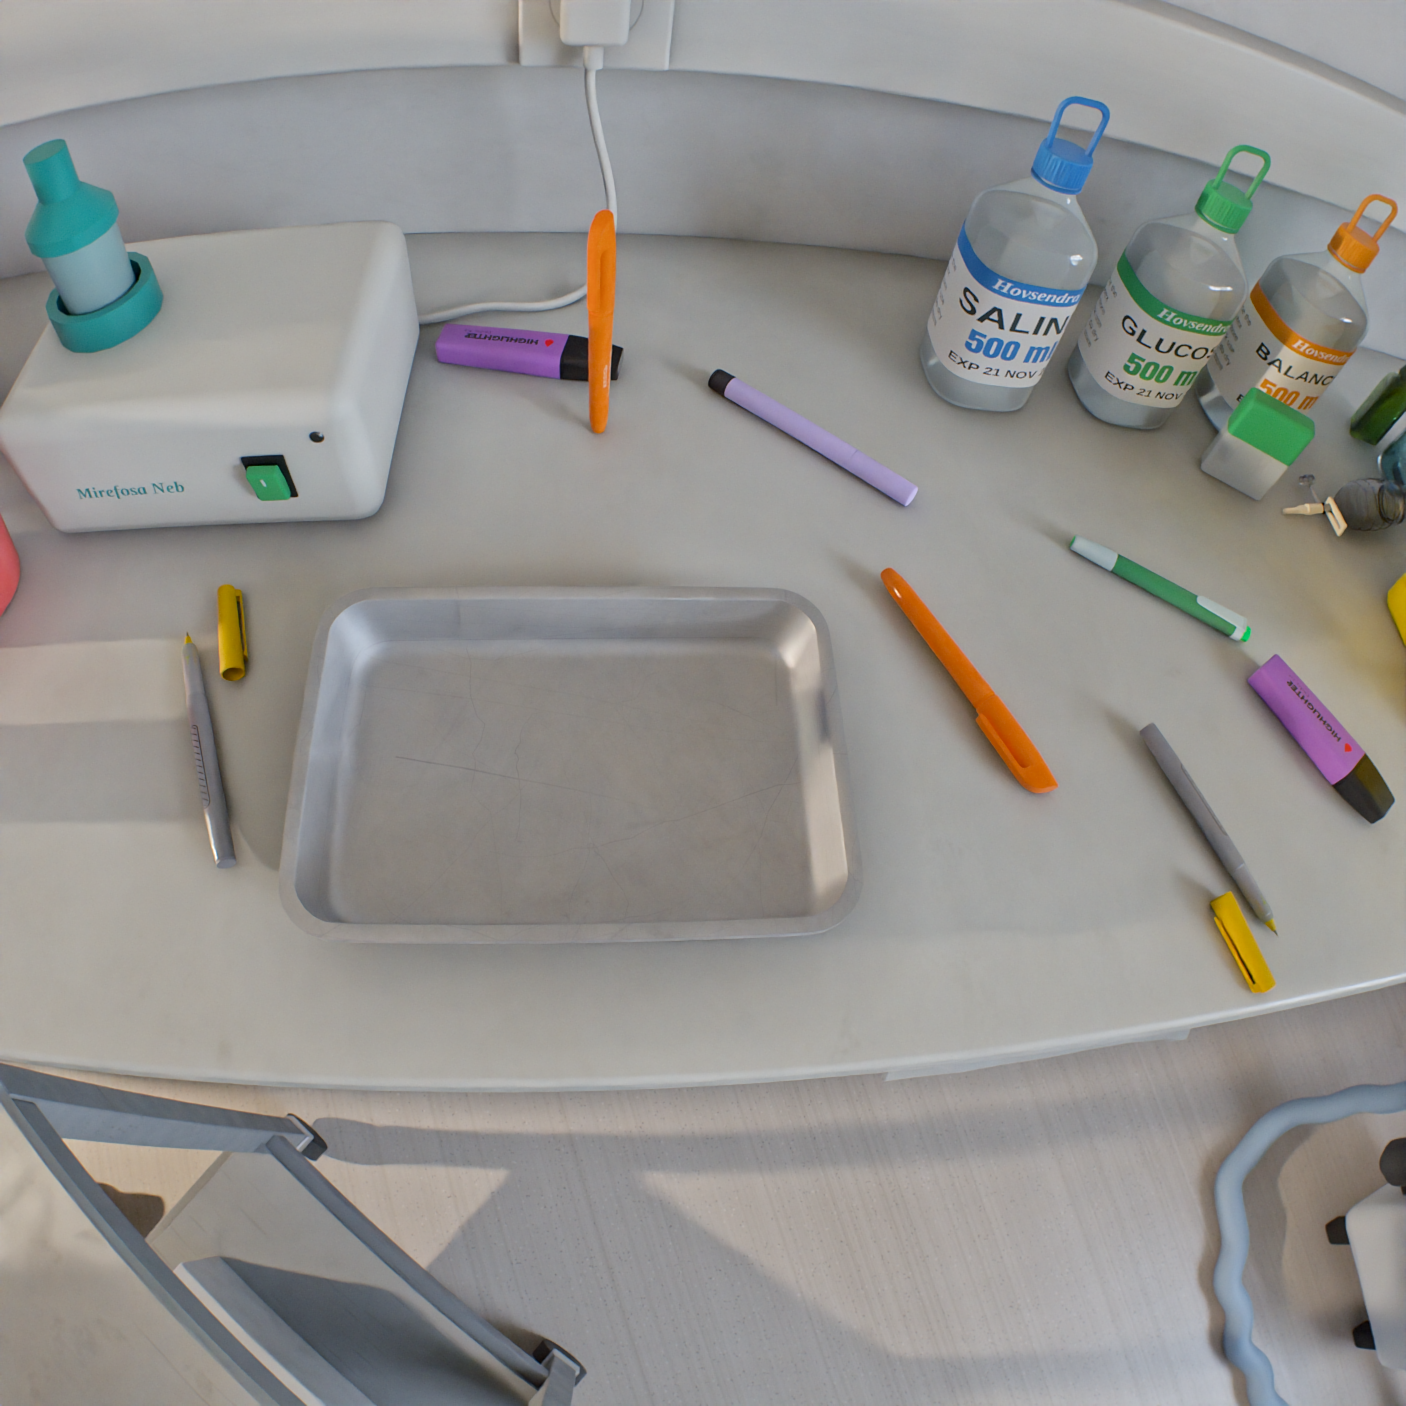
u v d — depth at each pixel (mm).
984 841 397
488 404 486
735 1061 340
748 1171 1111
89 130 434
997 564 475
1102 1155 1164
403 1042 326
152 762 363
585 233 576
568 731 394
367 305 393
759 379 521
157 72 378
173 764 364
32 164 280
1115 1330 1040
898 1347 1015
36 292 504
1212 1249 1104
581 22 376
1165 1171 1158
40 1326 351
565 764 387
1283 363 494
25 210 471
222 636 386
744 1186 1101
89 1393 340
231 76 393
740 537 461
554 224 571
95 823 346
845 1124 1155
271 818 360
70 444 349
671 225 581
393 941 312
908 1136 1155
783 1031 348
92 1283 372
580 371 491
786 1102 1161
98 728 366
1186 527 513
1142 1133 1184
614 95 487
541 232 572
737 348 532
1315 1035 1281
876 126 517
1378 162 462
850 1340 1015
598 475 469
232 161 484
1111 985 371
